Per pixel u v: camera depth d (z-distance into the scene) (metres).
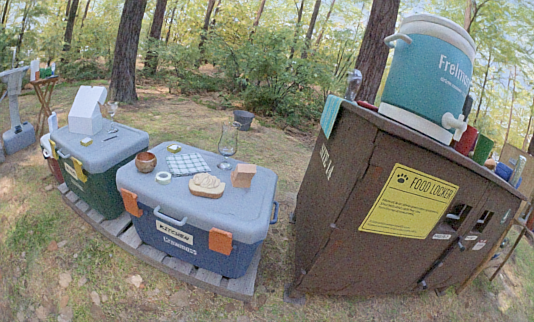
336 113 0.722
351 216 0.464
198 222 0.499
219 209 0.545
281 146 2.556
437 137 0.365
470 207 0.429
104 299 0.384
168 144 0.813
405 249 0.504
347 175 0.516
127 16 1.926
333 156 0.701
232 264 0.587
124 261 0.598
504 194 0.386
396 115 0.427
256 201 0.631
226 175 0.729
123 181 0.493
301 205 1.030
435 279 0.589
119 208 0.700
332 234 0.488
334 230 0.482
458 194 0.410
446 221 0.515
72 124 0.586
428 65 0.331
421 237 0.480
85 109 0.613
